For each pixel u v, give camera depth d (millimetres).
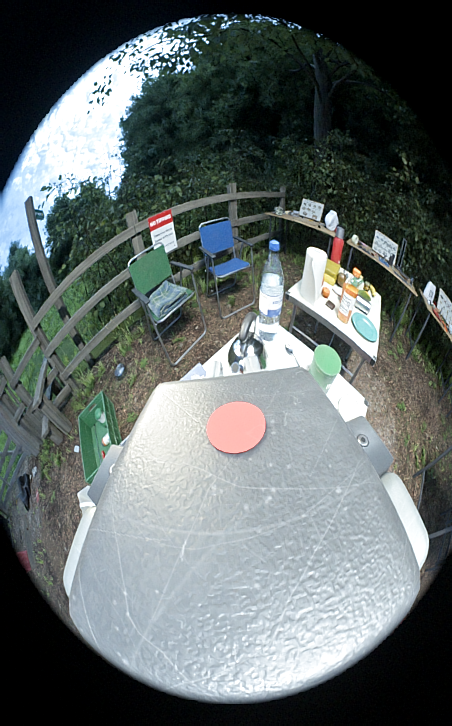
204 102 3193
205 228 1608
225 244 1809
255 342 490
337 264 932
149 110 3934
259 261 2691
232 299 2052
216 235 1707
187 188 2167
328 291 782
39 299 5364
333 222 1634
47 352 854
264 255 2874
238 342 499
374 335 612
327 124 1317
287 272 2509
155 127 5049
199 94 2906
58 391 1297
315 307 765
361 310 752
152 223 1333
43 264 632
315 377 464
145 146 5763
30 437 702
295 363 578
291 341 640
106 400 1180
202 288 2285
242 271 2569
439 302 684
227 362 537
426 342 1334
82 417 1028
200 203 1600
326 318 713
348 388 492
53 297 772
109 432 945
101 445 1058
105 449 1042
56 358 999
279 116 3337
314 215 2039
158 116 5059
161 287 1445
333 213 1582
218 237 1729
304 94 1378
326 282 920
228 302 2030
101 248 1041
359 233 2014
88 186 946
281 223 2891
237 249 2398
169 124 5352
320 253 672
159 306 1254
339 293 832
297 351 609
